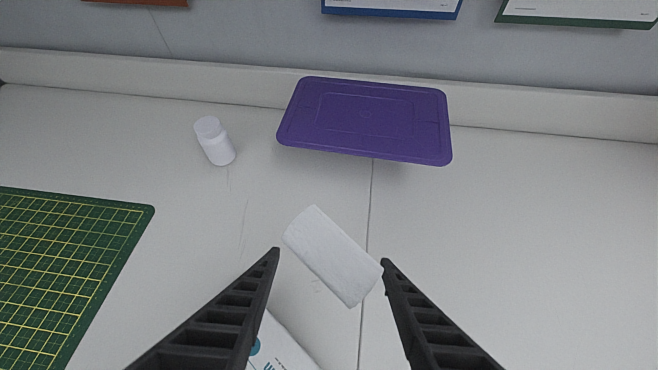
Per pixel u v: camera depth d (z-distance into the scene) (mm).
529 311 374
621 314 370
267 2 474
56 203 494
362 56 528
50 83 699
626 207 466
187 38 558
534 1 391
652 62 452
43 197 502
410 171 522
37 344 362
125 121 626
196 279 410
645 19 387
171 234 455
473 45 476
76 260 429
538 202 475
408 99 462
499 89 507
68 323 376
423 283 399
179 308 387
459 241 436
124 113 642
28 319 380
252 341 110
